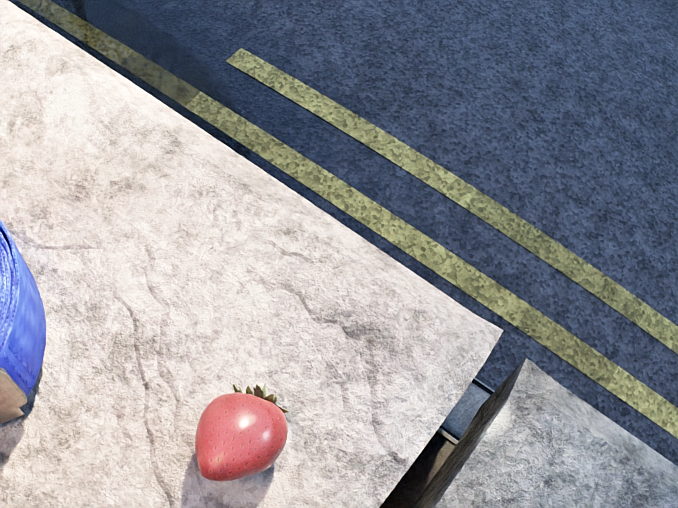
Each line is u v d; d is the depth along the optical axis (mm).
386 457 182
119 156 221
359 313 199
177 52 1510
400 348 195
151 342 191
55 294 195
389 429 184
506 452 182
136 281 199
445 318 202
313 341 194
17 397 165
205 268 203
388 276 208
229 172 221
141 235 207
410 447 186
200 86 1460
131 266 201
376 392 189
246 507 171
